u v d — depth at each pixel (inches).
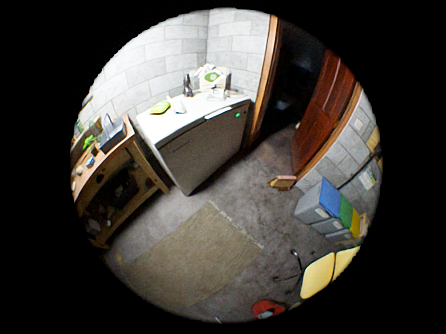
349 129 18.19
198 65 38.41
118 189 31.54
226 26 18.04
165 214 40.52
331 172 32.36
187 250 32.62
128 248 25.67
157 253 29.00
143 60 17.98
